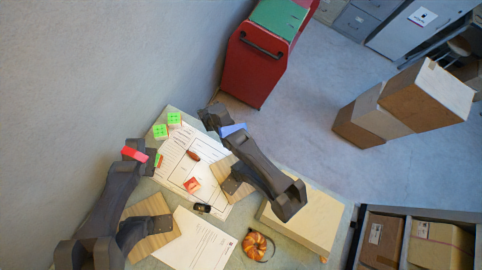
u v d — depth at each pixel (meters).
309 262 0.837
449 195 2.148
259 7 1.125
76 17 0.352
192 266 0.748
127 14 0.453
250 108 1.979
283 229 0.783
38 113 0.377
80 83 0.430
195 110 1.544
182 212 0.795
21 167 0.402
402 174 2.109
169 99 0.946
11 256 0.501
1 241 0.449
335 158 2.005
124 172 0.517
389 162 2.121
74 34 0.364
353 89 2.316
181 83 0.985
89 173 0.633
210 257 0.768
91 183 0.674
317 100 2.167
